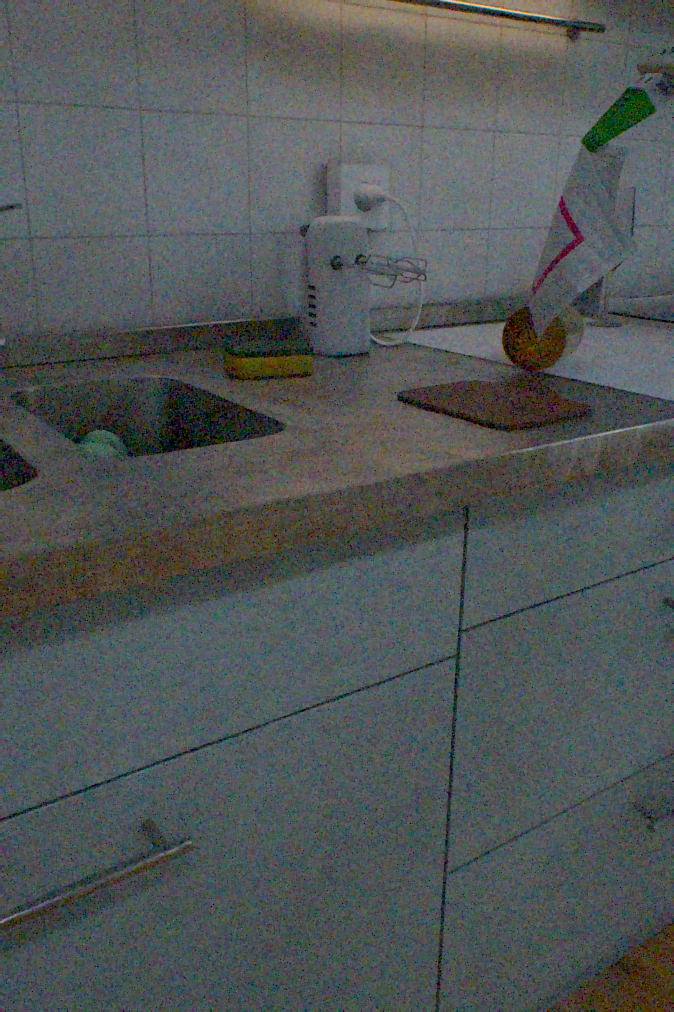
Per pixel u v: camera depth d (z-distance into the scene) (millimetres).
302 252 1281
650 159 1643
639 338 1340
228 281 1228
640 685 1050
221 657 688
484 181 1435
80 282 1113
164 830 703
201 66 1124
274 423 857
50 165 1055
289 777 765
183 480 670
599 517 913
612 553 943
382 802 844
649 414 886
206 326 1213
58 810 643
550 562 887
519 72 1414
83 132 1065
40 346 1093
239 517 615
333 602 738
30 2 995
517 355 1112
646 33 1548
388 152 1317
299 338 1303
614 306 1650
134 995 734
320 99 1230
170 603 648
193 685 680
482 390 963
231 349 1038
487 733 907
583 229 960
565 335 1142
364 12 1231
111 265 1129
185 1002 769
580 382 1032
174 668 665
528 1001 1108
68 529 572
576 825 1056
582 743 1013
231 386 991
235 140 1177
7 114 1013
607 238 960
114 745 654
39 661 601
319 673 751
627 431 837
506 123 1428
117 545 568
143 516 596
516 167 1465
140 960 727
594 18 1471
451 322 1461
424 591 796
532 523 855
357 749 804
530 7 1390
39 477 673
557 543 885
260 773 745
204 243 1192
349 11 1218
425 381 1028
